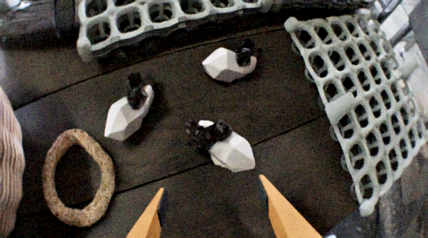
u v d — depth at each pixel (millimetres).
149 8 345
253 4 361
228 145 286
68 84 321
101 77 334
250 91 365
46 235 244
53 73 322
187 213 294
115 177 286
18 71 310
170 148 318
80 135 285
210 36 386
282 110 363
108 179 275
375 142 349
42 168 274
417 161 1303
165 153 315
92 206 259
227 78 342
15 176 213
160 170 306
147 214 147
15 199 205
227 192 310
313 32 386
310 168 339
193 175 311
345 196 333
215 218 297
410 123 371
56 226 253
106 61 343
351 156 352
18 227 234
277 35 412
